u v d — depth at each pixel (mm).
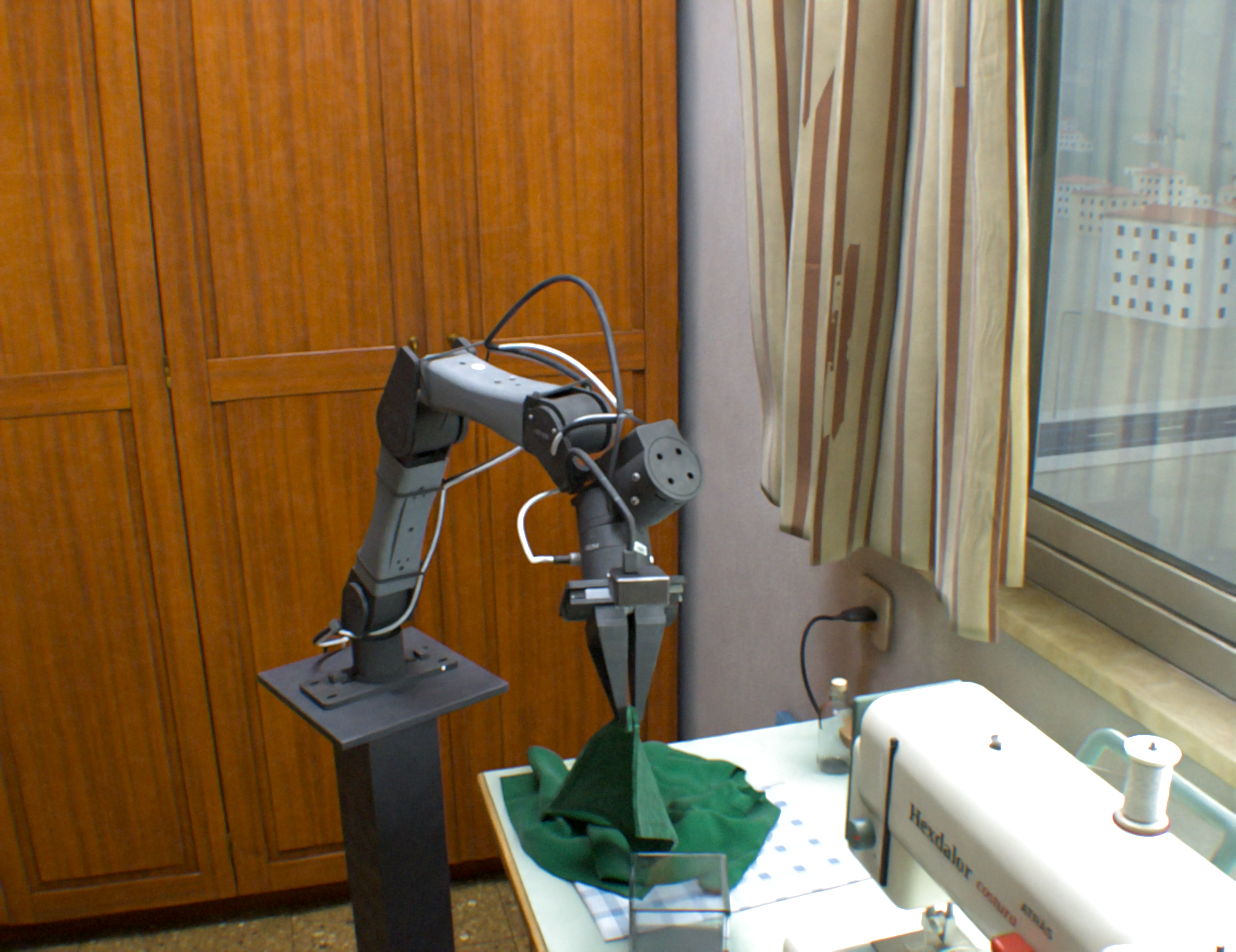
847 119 1059
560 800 1047
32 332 1770
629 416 983
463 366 1171
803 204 1152
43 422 1810
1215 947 495
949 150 971
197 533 1920
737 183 1809
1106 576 1118
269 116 1782
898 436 1144
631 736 1018
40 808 1972
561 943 974
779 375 1331
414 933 1506
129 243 1773
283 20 1749
